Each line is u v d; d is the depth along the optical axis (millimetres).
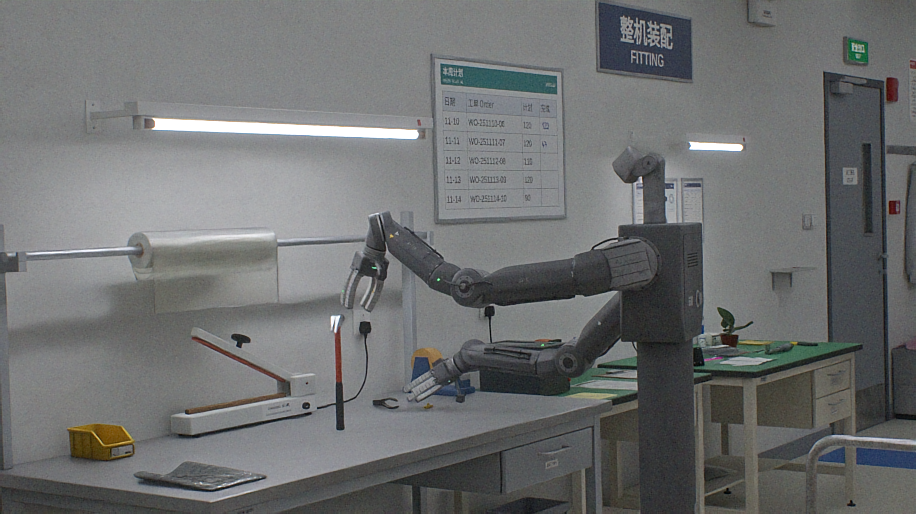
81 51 3958
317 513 4749
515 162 5704
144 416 4140
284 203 4622
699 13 7047
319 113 4235
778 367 5916
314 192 4740
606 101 6305
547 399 4709
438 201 5281
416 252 3952
